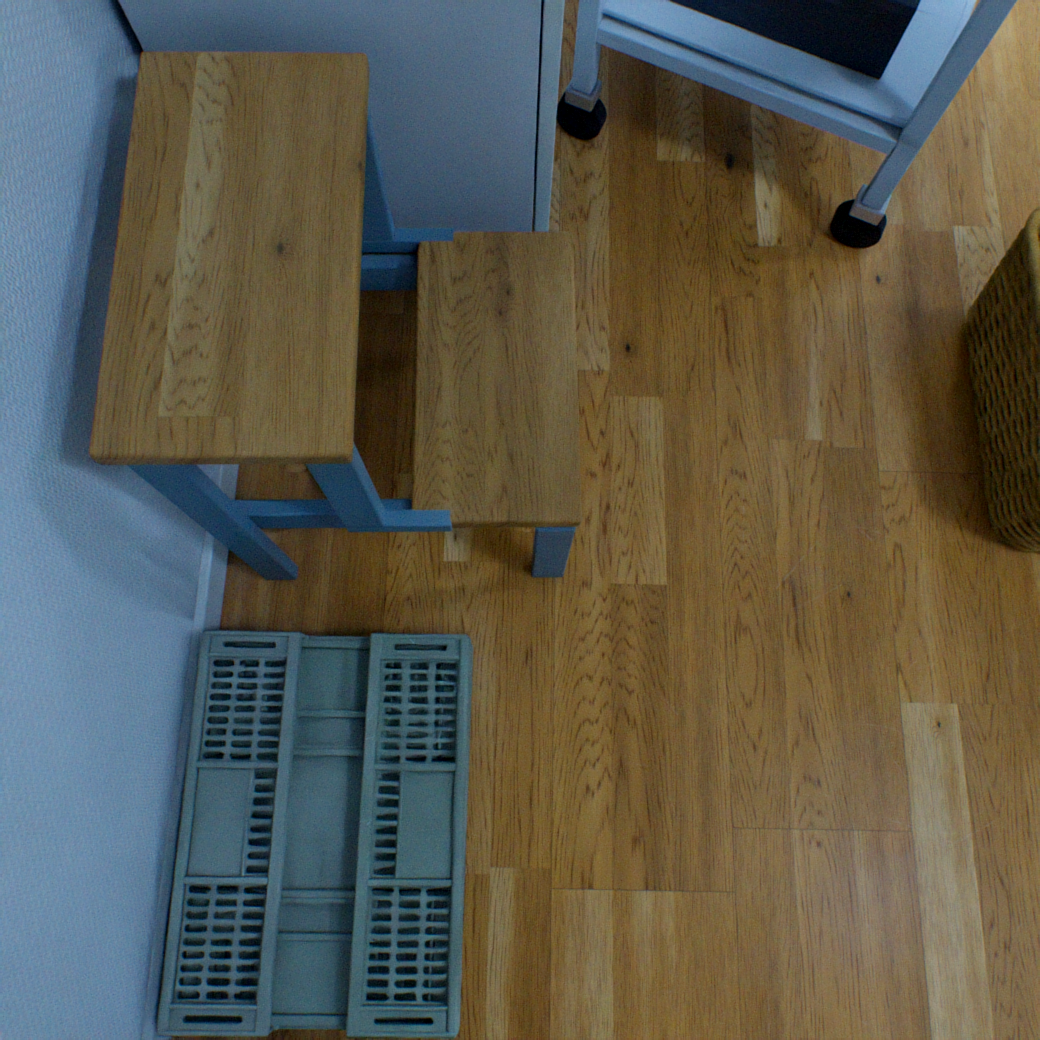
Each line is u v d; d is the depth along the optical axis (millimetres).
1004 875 1011
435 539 1106
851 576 1105
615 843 1011
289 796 962
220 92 727
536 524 876
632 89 1303
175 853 944
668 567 1103
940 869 1012
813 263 1228
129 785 853
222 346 663
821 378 1180
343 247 689
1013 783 1040
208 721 972
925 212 1255
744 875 1005
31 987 684
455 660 980
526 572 1097
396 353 1176
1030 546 1081
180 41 800
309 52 740
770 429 1158
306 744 966
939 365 1189
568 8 1341
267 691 969
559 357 921
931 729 1055
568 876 1000
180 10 768
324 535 1104
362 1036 870
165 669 934
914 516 1129
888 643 1083
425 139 917
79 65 724
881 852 1015
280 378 657
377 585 1088
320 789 965
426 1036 871
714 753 1042
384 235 943
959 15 1076
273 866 911
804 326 1201
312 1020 891
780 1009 967
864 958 984
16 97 636
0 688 634
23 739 665
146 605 882
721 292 1212
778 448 1151
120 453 638
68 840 737
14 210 637
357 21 775
